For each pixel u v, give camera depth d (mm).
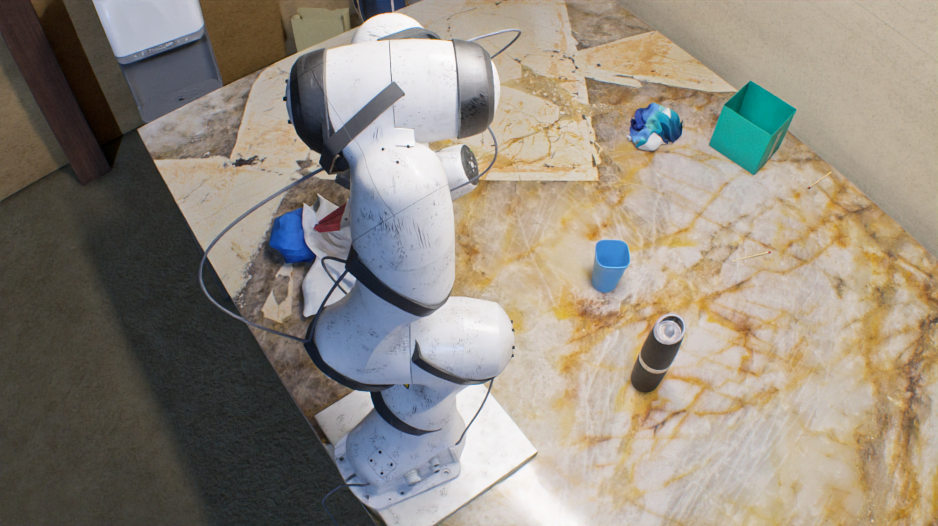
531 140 1580
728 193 1497
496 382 1236
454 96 672
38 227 2372
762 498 1106
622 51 1776
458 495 1101
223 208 1461
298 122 676
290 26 2804
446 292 773
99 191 2471
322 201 1369
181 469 1872
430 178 664
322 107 660
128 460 1879
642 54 1771
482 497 1116
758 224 1448
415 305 746
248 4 2600
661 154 1562
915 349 1267
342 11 2604
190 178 1511
